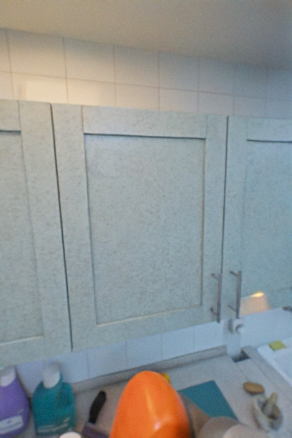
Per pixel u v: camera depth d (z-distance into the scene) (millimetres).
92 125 451
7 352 476
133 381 331
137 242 527
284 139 588
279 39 731
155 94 797
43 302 480
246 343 1115
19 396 732
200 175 545
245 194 590
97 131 456
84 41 709
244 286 639
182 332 995
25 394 765
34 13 597
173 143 513
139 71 770
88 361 890
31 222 455
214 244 578
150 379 324
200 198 555
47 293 479
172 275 567
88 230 482
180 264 569
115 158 482
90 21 631
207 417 317
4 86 669
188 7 591
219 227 574
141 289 549
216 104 868
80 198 467
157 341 966
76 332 511
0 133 416
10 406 712
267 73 909
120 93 764
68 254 479
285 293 679
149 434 265
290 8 604
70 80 716
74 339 513
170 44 742
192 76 824
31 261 467
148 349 959
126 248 521
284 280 679
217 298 563
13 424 721
